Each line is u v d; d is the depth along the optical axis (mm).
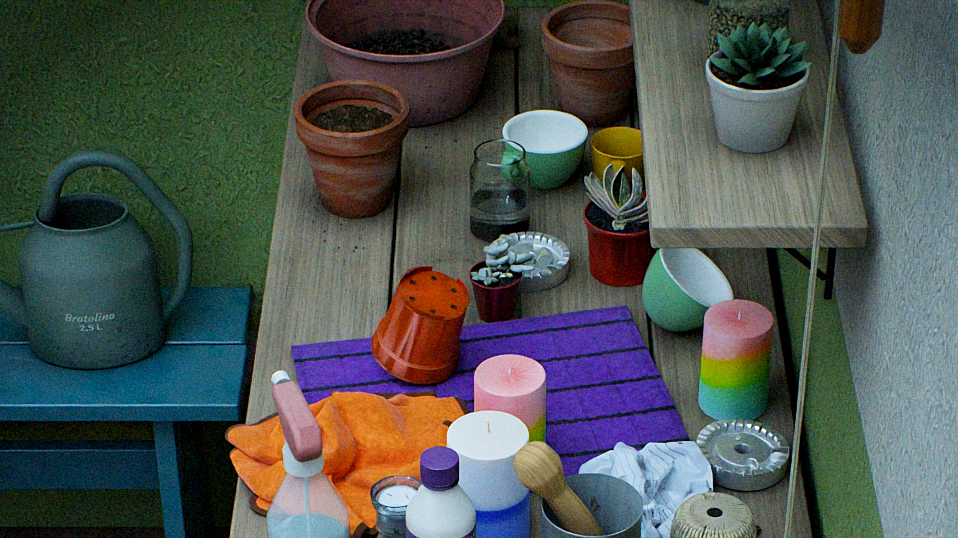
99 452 3220
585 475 2040
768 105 1870
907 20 1720
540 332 2388
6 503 3487
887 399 1811
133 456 3224
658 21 2086
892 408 1788
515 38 2868
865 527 1922
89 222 3079
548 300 2443
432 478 1956
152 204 3158
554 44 2652
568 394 2305
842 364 2051
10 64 3025
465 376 2329
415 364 2292
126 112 3069
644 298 2369
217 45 3008
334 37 2779
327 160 2510
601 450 2237
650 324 2422
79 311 3010
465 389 2312
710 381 2259
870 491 1895
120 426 3396
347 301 2441
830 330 2127
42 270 2985
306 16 2702
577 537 1977
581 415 2280
